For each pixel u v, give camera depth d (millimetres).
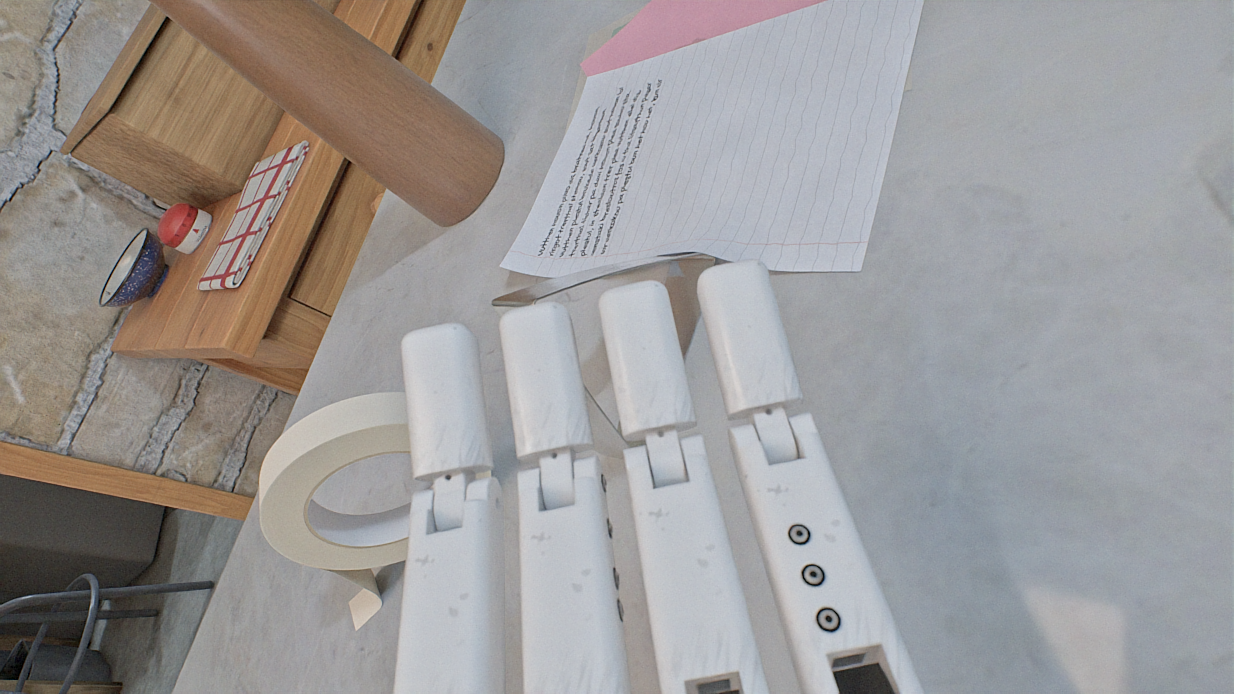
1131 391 175
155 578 2467
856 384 224
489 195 439
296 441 256
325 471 260
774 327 117
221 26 333
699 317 279
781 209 275
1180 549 156
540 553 104
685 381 118
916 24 269
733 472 239
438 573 104
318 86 363
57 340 1017
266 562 426
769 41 322
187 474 1151
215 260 830
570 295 341
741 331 117
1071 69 221
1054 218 205
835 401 226
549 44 475
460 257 429
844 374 228
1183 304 175
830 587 93
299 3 351
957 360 206
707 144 319
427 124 401
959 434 197
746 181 294
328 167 798
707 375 265
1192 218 182
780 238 268
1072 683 158
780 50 314
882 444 210
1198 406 165
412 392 120
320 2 1001
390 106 385
